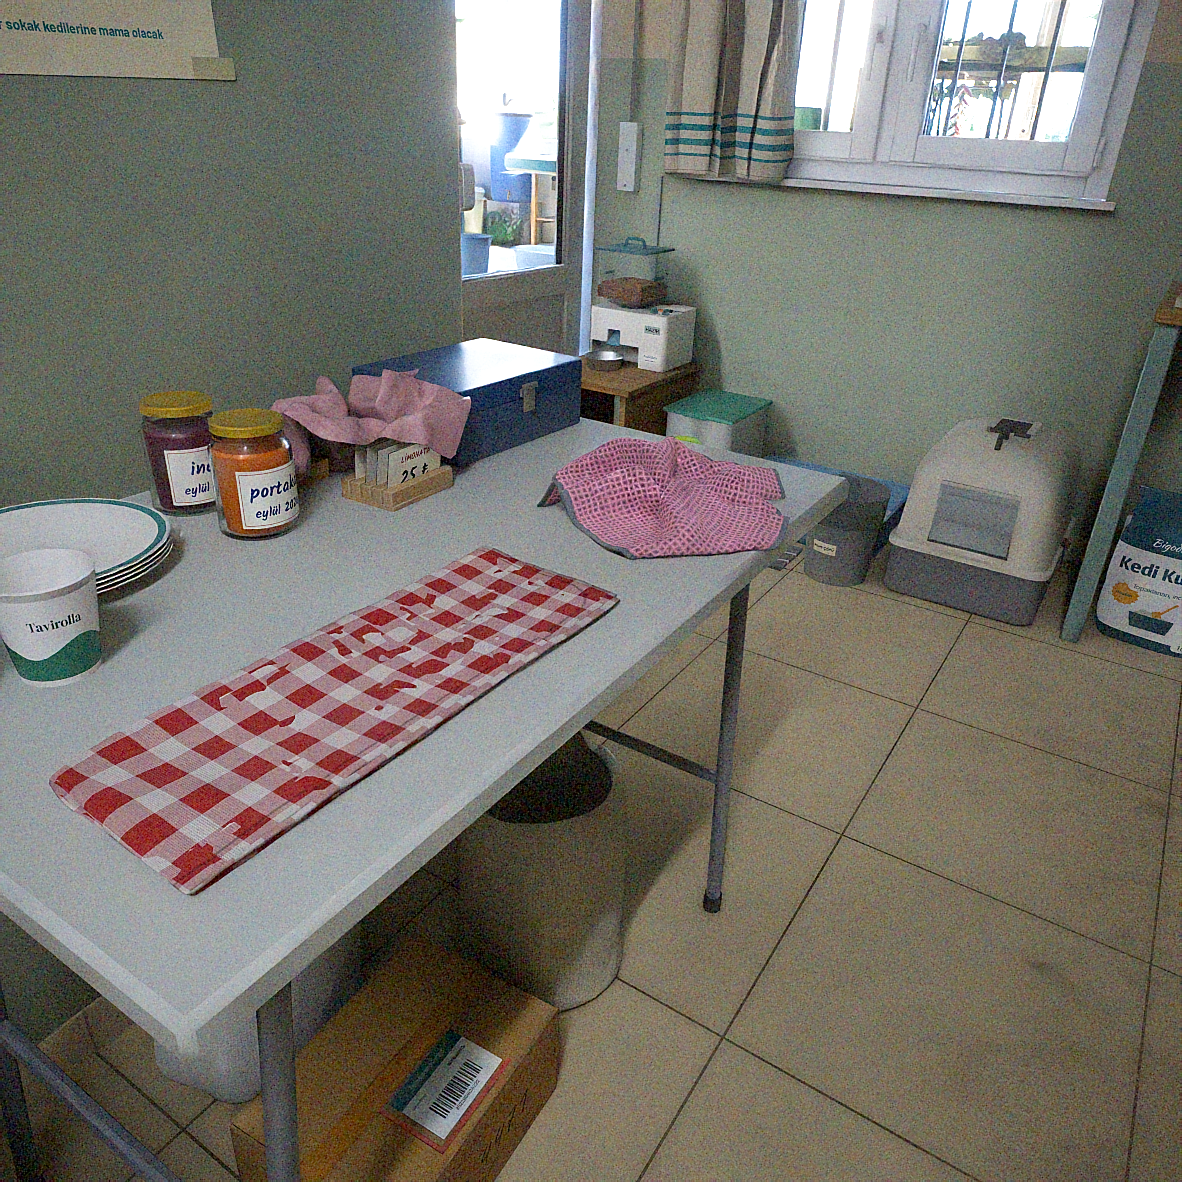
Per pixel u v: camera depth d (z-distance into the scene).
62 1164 1.044
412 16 1.140
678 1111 1.132
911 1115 1.140
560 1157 1.075
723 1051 1.208
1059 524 2.303
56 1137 1.071
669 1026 1.238
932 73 2.457
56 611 0.615
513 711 0.640
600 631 0.746
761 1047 1.216
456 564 0.814
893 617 2.323
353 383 1.075
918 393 2.753
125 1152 0.796
